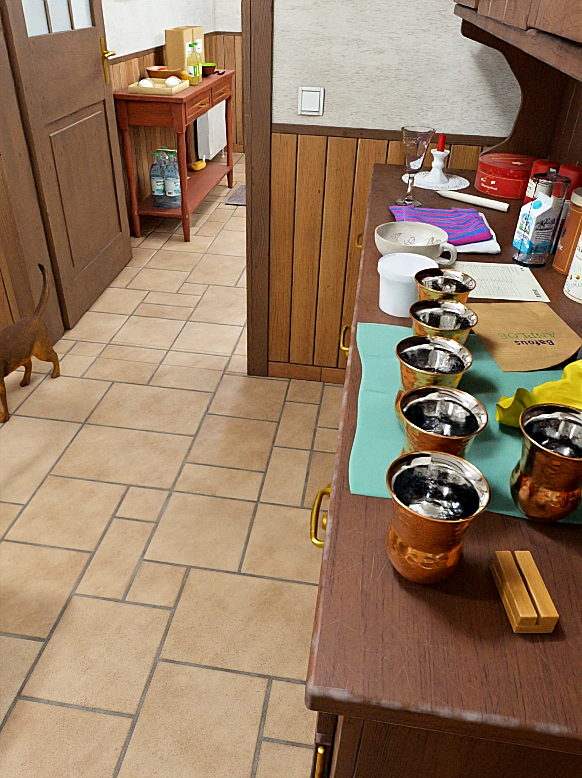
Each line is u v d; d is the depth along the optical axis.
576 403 0.746
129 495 1.899
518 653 0.507
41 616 1.534
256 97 1.895
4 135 2.130
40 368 2.488
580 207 1.115
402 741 0.540
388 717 0.477
